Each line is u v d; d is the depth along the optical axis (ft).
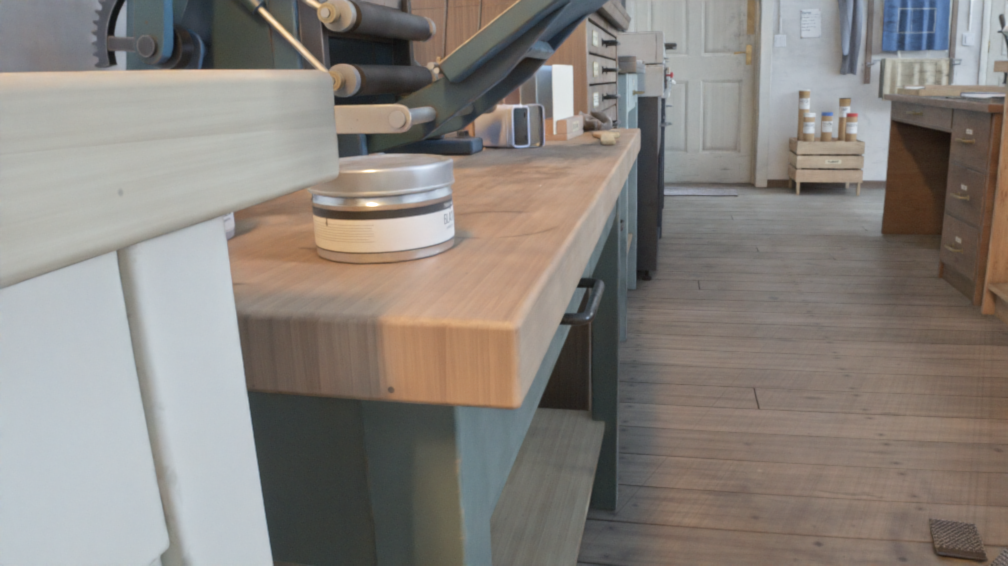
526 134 3.396
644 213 10.084
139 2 2.127
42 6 2.847
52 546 0.618
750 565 4.253
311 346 1.042
